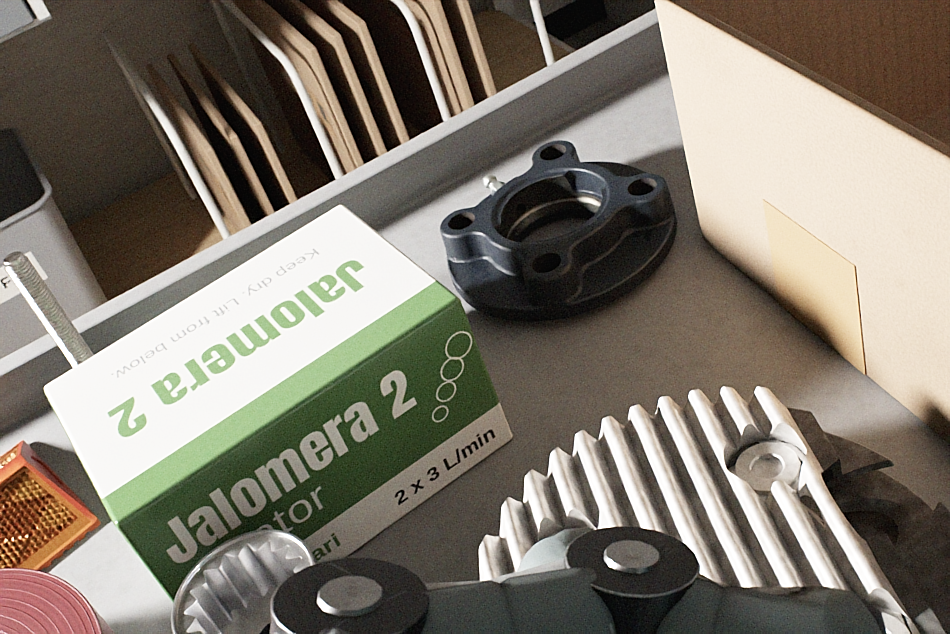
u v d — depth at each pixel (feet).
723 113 1.322
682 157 1.729
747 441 1.158
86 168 7.008
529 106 1.862
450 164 1.849
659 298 1.509
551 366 1.473
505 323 1.562
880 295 1.188
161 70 6.924
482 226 1.597
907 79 1.557
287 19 5.849
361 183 1.794
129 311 1.724
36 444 1.667
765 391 1.169
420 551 1.308
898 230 1.095
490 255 1.602
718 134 1.362
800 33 1.446
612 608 0.361
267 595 1.206
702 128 1.396
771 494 1.089
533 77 1.871
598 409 1.392
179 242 6.453
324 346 1.258
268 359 1.269
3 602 1.252
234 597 1.190
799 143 1.191
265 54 6.244
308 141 6.449
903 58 1.535
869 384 1.298
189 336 1.346
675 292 1.509
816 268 1.289
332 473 1.264
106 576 1.425
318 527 1.287
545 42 5.543
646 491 1.138
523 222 1.676
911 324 1.158
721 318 1.447
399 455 1.305
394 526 1.348
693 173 1.489
